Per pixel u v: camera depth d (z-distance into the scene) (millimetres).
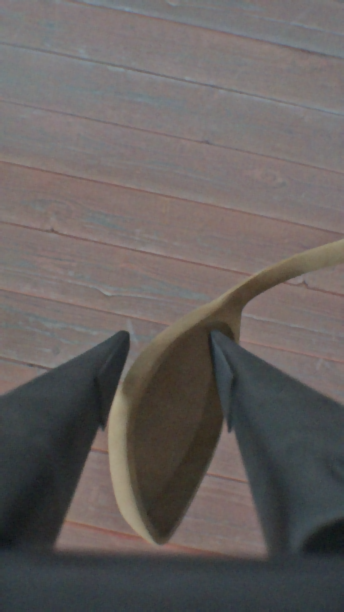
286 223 260
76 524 236
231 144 265
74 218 257
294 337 252
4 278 251
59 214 257
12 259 253
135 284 253
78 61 270
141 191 260
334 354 251
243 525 238
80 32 272
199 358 128
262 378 60
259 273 117
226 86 270
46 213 257
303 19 277
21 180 259
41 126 264
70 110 265
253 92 270
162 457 110
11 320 249
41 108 265
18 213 256
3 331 248
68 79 268
